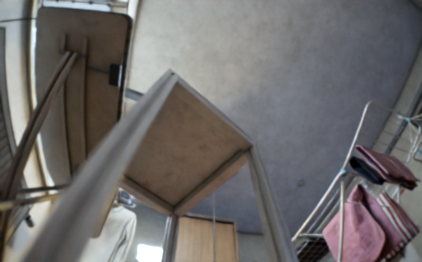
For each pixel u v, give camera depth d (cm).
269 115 242.3
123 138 27.6
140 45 201.3
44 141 76.1
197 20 192.2
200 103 63.3
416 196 177.5
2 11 46.0
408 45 198.1
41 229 12.2
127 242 150.3
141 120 32.7
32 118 48.6
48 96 52.2
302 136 256.5
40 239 11.7
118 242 149.5
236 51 207.8
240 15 190.7
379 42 199.4
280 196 303.7
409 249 168.4
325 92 229.5
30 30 63.4
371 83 223.6
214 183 78.0
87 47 60.0
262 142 259.1
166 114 68.7
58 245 13.0
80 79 65.1
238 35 200.1
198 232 252.8
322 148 265.9
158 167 78.7
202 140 73.6
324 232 116.5
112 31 58.5
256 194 53.9
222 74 219.0
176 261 210.7
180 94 61.8
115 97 68.9
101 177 20.8
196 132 72.1
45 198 52.6
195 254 224.6
